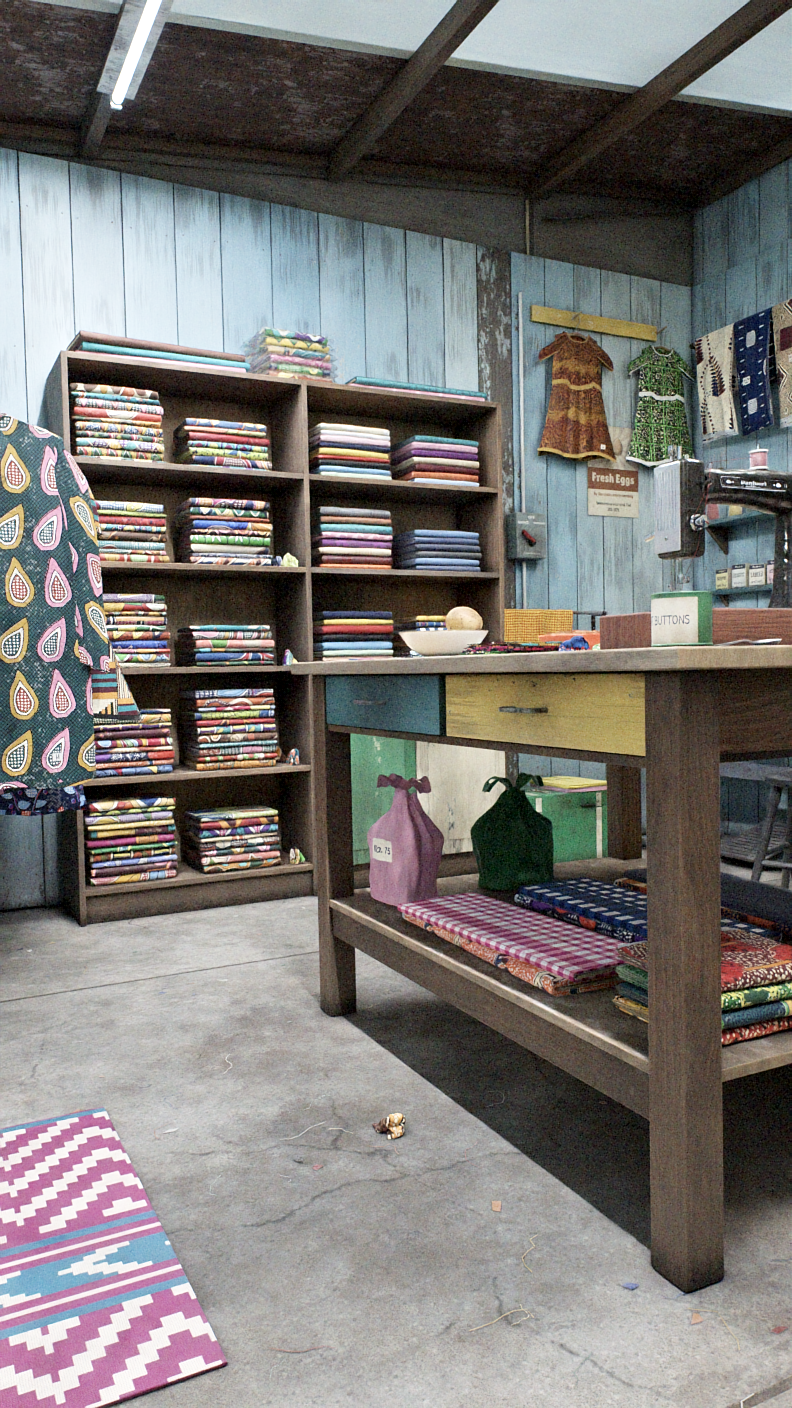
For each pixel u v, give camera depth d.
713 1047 1.327
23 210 3.487
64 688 2.516
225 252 3.812
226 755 3.590
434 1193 1.584
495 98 3.741
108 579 3.640
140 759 3.413
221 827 3.535
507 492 4.417
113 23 3.024
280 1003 2.503
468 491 3.937
